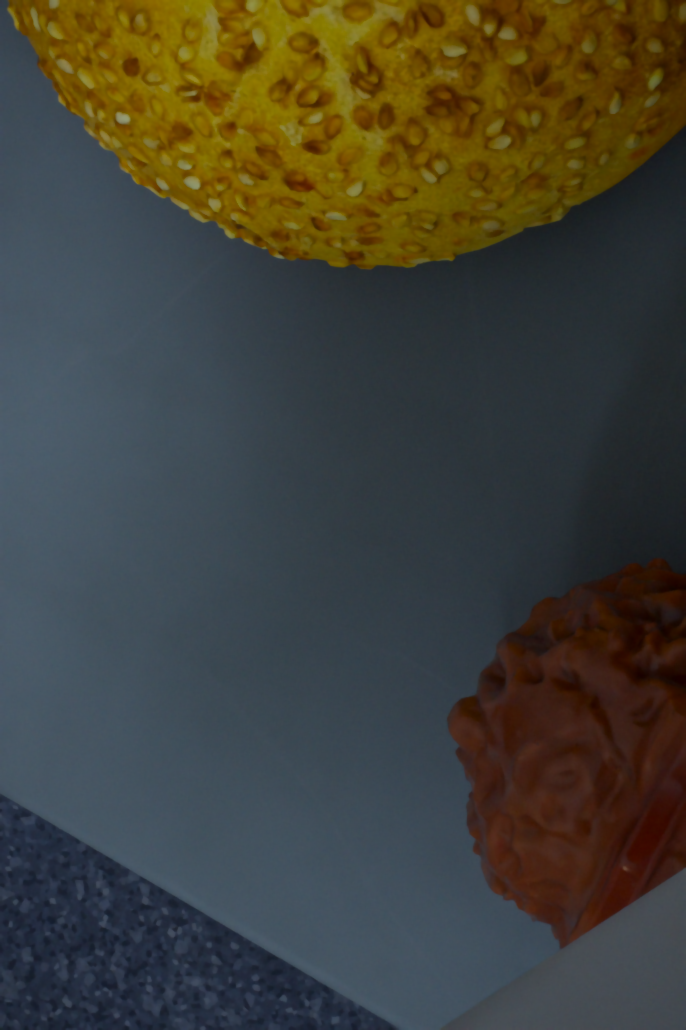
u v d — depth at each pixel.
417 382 0.240
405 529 0.242
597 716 0.205
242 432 0.245
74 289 0.248
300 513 0.244
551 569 0.239
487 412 0.239
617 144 0.215
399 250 0.221
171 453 0.247
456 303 0.239
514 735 0.209
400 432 0.241
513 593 0.240
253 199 0.218
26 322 0.249
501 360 0.238
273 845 0.248
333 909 0.247
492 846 0.212
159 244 0.245
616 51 0.207
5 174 0.249
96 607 0.250
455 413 0.240
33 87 0.247
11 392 0.251
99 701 0.251
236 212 0.220
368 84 0.205
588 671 0.207
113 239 0.246
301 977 1.173
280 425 0.244
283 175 0.214
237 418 0.245
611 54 0.207
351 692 0.245
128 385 0.247
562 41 0.205
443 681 0.242
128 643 0.250
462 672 0.242
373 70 0.205
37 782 0.254
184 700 0.249
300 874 0.248
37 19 0.219
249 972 1.180
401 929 0.246
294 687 0.246
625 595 0.216
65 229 0.248
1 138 0.248
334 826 0.246
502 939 0.243
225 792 0.249
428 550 0.242
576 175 0.216
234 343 0.244
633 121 0.213
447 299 0.239
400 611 0.243
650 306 0.234
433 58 0.205
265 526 0.245
